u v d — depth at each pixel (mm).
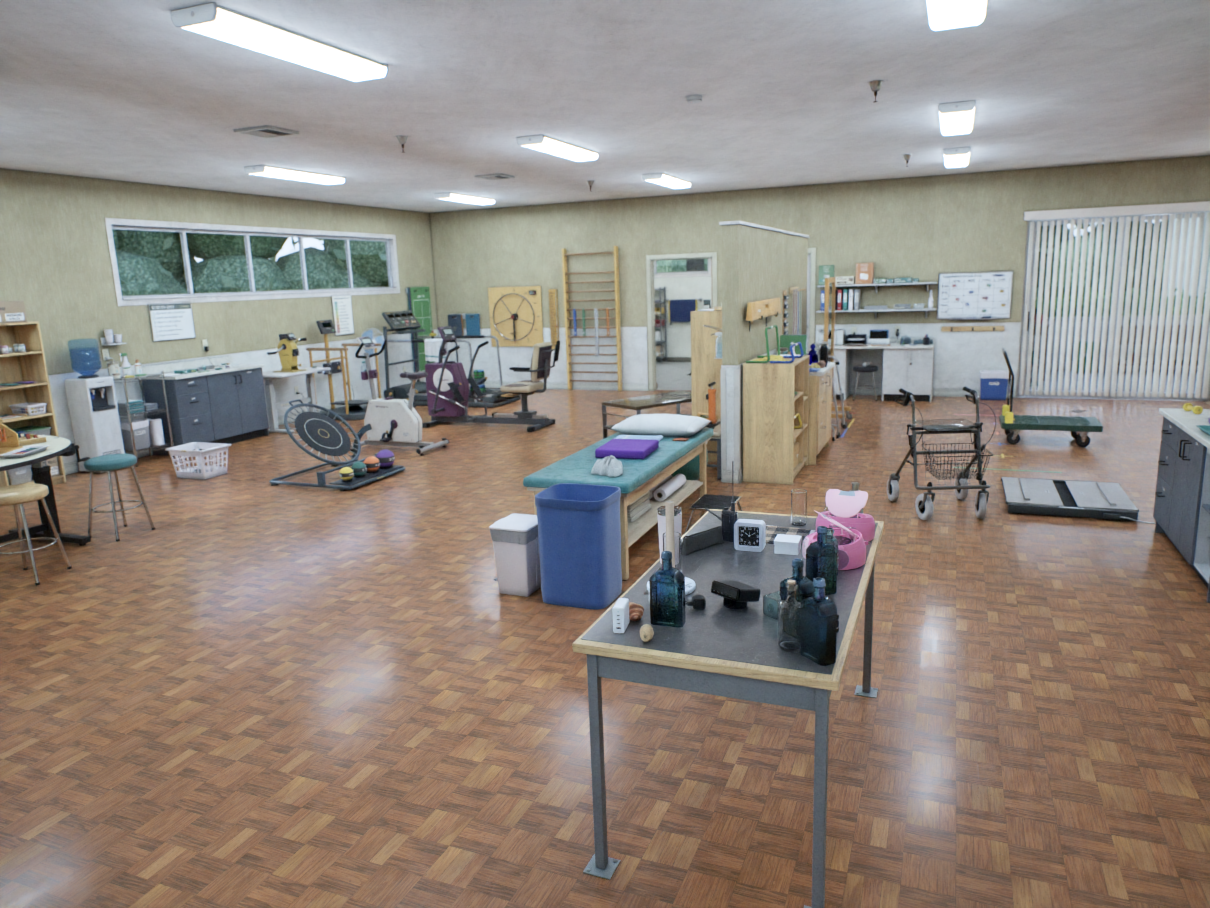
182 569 5562
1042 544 5464
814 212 12072
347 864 2658
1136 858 2562
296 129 6566
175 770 3216
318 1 3666
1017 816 2777
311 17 3878
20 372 8196
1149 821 2729
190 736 3459
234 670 4049
